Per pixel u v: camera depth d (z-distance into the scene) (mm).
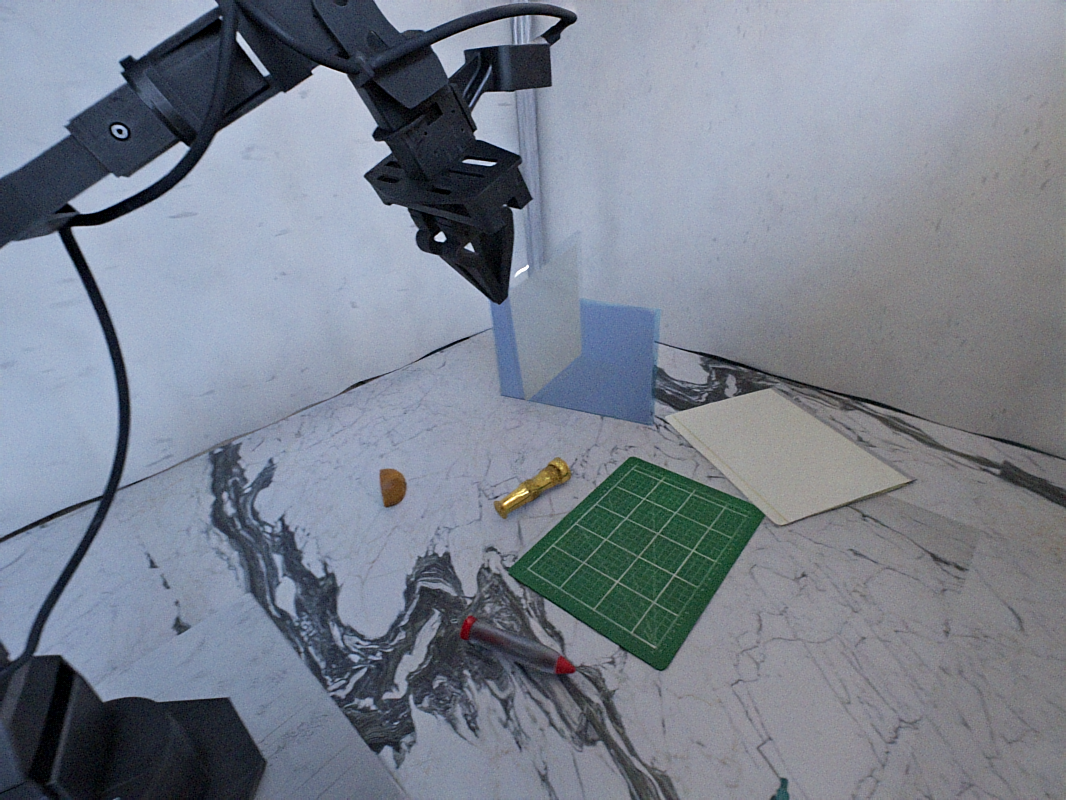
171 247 823
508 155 320
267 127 864
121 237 779
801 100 866
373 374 1161
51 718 392
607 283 1288
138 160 260
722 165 996
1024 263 757
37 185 249
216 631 615
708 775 471
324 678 568
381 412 1034
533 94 1194
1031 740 482
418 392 1095
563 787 469
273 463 907
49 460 799
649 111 1048
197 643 602
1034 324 779
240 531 768
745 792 459
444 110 333
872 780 462
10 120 662
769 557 679
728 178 1000
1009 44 689
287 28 266
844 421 930
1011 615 591
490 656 580
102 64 706
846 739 491
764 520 735
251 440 972
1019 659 548
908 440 874
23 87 663
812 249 942
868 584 636
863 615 600
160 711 452
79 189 256
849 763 474
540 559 691
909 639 573
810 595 627
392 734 515
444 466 876
